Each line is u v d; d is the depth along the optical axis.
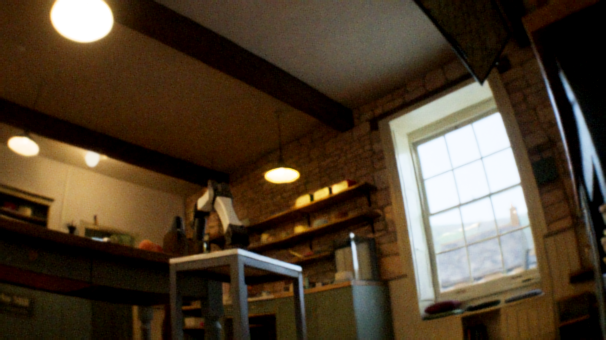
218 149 5.209
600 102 0.503
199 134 4.802
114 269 1.284
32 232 1.019
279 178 4.328
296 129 4.887
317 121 4.745
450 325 3.009
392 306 3.486
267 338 4.070
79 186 5.254
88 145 4.322
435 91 3.818
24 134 3.008
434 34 3.375
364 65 3.796
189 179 5.488
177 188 6.342
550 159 2.696
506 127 3.111
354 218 3.895
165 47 3.296
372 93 4.261
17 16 2.495
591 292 2.215
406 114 3.939
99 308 4.853
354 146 4.412
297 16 3.123
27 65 3.106
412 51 3.609
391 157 3.935
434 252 3.747
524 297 2.609
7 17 2.461
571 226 2.474
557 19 0.535
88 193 5.342
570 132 0.947
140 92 3.867
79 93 3.705
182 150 5.146
